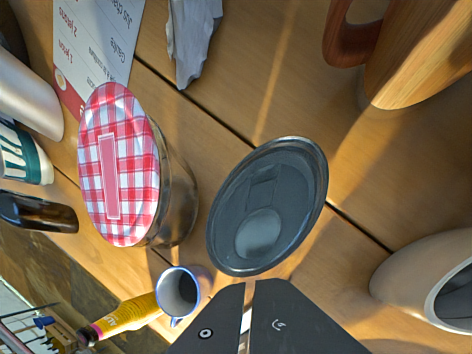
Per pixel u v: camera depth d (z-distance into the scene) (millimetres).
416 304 125
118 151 124
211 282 257
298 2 124
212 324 75
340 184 157
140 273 337
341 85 132
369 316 196
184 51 149
